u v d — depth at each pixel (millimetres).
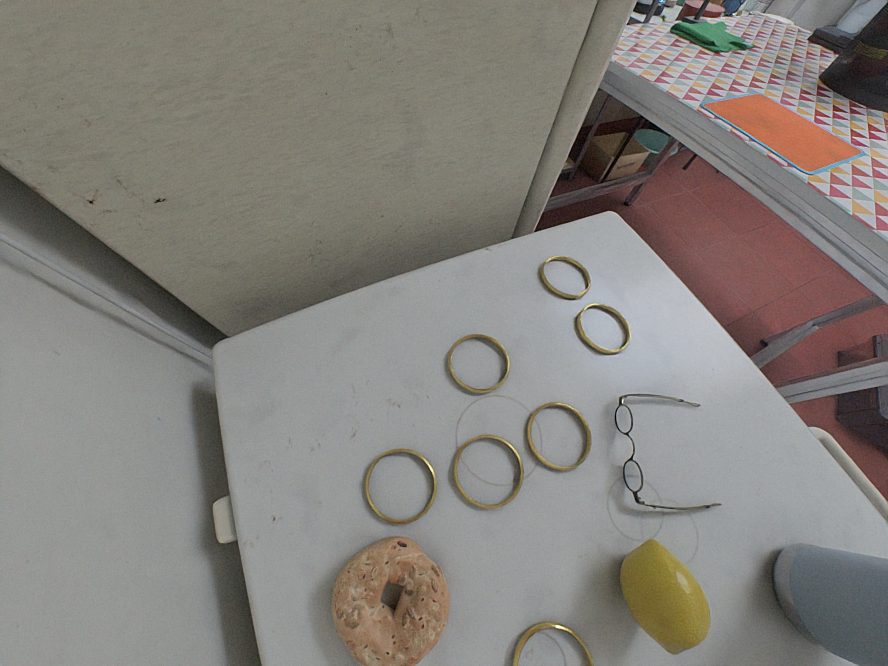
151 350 310
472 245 467
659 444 254
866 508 221
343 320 318
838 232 406
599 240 363
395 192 321
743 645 187
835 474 234
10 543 140
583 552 221
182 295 321
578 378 284
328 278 405
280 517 238
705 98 538
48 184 181
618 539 223
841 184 415
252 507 241
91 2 126
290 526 235
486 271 342
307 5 161
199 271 304
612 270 341
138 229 237
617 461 250
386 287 335
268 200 269
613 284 332
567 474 247
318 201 293
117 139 179
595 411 270
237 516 239
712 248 1477
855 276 405
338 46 186
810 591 174
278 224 297
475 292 329
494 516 235
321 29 174
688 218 1580
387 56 202
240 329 420
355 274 421
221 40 160
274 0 154
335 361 298
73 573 163
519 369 290
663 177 1749
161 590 215
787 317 1279
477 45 215
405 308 322
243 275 336
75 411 203
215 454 360
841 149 460
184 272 296
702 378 280
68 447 189
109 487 208
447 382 286
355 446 263
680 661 186
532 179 397
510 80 250
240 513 239
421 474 251
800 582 181
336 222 327
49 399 187
